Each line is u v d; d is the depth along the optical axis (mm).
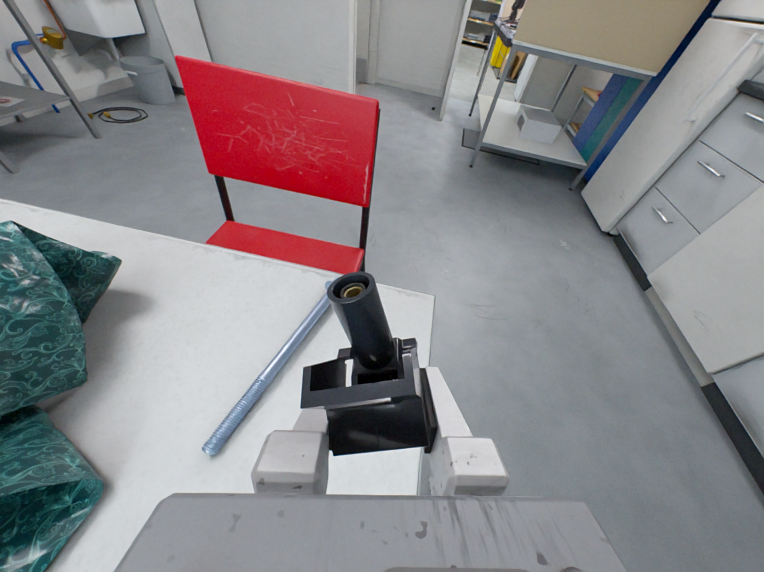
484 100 2977
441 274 1439
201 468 187
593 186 2097
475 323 1261
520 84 3873
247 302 278
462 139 2748
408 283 1361
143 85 2115
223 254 314
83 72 2054
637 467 956
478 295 1380
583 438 993
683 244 1369
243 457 195
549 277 1555
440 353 1132
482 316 1295
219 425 197
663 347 1339
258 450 199
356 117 560
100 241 300
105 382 212
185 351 237
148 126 1983
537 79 3347
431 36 3213
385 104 3103
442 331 1205
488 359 1148
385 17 3156
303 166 639
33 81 1812
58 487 168
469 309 1311
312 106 557
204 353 238
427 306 310
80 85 2053
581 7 1562
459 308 1306
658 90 1678
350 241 1500
